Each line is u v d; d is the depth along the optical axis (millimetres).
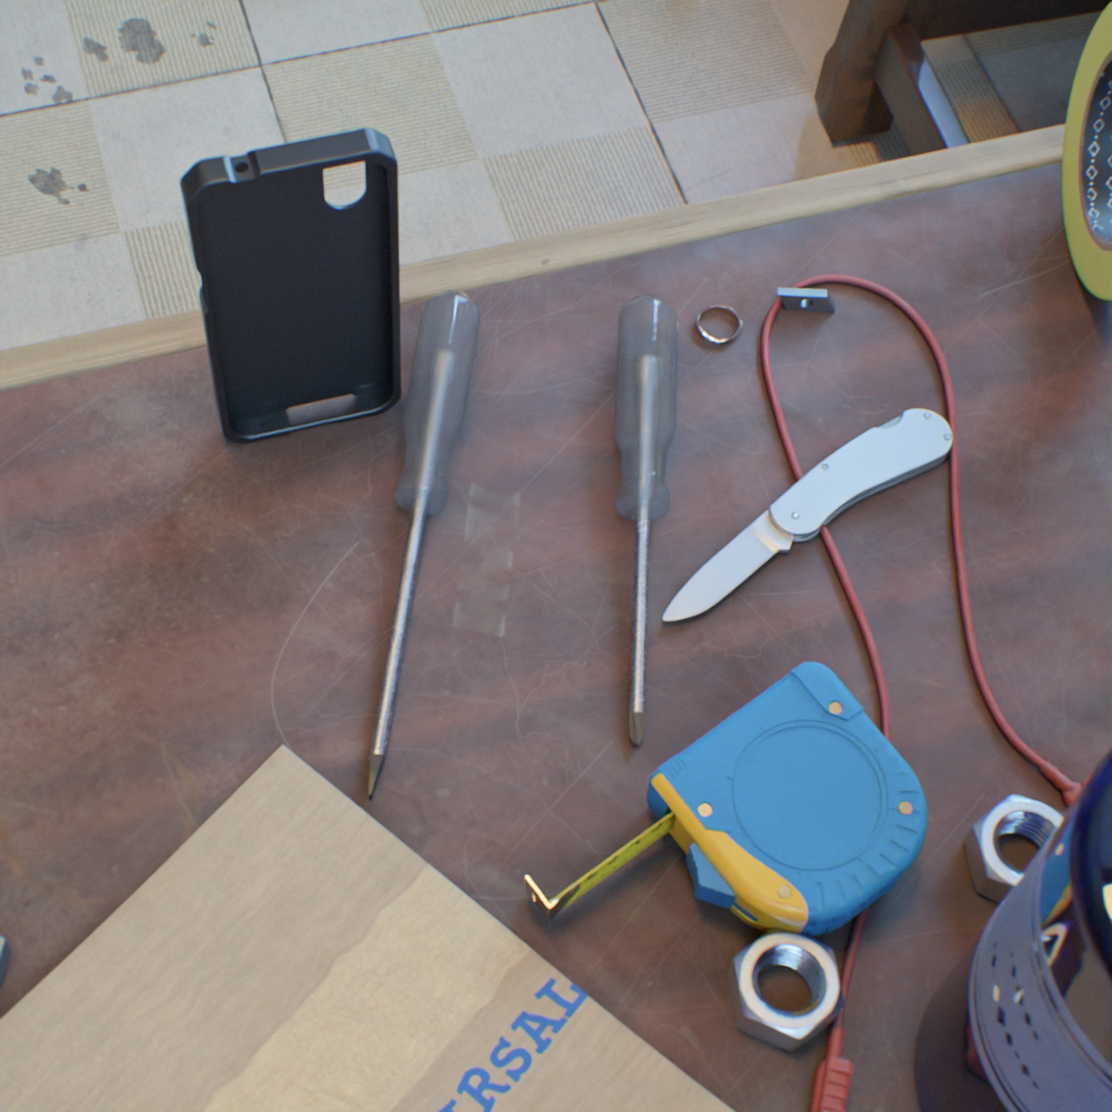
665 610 706
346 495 729
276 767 663
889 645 701
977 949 554
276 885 641
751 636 701
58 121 1522
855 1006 630
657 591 710
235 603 703
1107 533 728
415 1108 604
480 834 658
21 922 638
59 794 662
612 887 649
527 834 659
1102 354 773
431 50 1573
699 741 635
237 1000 620
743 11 1606
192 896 638
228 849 647
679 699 687
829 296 776
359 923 635
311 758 671
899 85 1406
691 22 1597
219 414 721
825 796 625
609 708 684
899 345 772
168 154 1507
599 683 690
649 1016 627
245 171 621
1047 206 813
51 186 1487
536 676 690
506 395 755
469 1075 610
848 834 620
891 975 636
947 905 649
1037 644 702
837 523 728
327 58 1565
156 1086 604
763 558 713
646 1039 623
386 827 659
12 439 738
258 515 723
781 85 1562
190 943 630
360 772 669
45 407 746
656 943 640
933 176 819
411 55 1570
